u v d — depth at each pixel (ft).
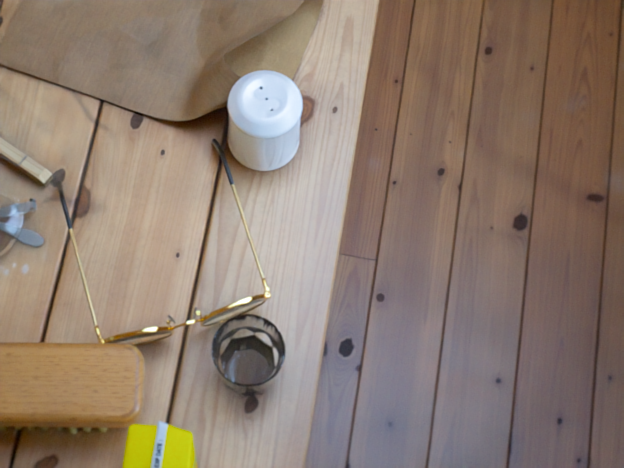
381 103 6.122
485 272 5.768
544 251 5.800
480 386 5.560
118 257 3.347
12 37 3.604
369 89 6.154
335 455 5.456
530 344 5.629
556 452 5.437
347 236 5.854
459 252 5.809
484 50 6.223
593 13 6.290
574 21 6.274
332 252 3.337
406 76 6.177
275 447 3.138
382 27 6.289
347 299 5.734
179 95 3.521
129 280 3.321
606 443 5.447
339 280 5.770
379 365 5.609
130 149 3.471
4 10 3.657
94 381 3.056
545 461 5.423
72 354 3.084
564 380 5.560
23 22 3.620
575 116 6.068
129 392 3.043
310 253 3.338
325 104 3.511
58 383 3.056
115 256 3.348
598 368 5.578
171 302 3.294
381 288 5.750
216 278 3.317
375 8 3.629
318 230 3.363
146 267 3.334
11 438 3.163
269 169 3.418
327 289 3.297
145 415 3.178
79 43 3.579
